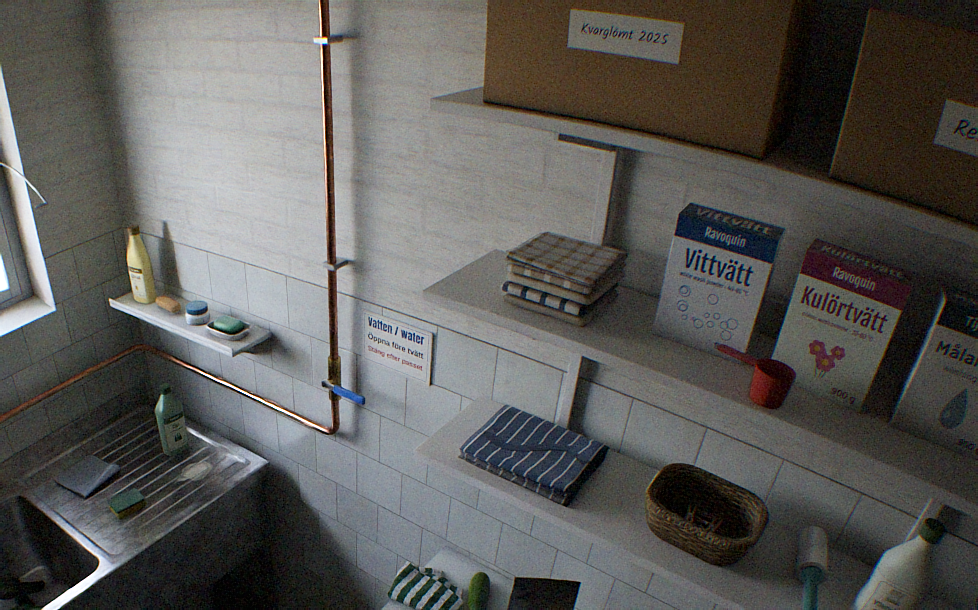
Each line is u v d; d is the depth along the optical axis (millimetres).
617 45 776
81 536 1981
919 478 758
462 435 1431
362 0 1234
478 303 1140
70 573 2169
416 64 1241
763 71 679
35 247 2000
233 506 2173
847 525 1105
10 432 2161
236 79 1550
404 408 1748
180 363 2252
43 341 2121
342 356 1803
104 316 2260
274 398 2088
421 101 1279
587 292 1032
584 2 773
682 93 757
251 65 1499
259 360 2044
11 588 2090
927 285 843
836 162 675
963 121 555
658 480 1190
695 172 1013
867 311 800
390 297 1600
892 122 609
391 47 1254
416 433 1765
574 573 1634
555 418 1456
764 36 656
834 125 831
